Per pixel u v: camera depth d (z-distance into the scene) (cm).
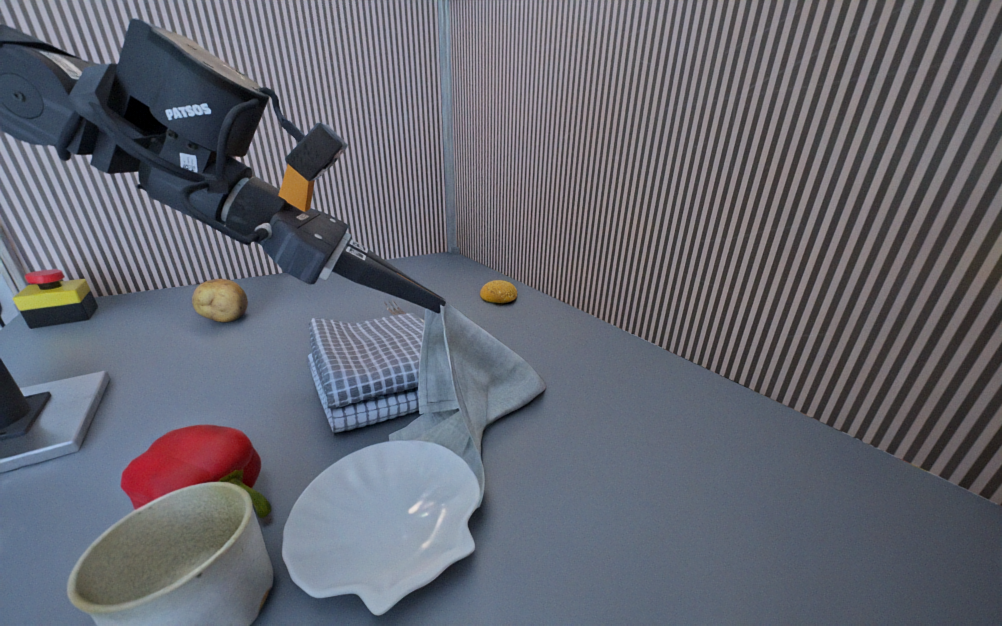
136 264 73.9
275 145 79.8
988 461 34.6
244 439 30.2
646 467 37.4
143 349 55.1
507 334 63.3
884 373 39.2
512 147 80.3
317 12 76.0
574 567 28.2
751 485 35.8
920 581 28.1
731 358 51.9
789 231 43.2
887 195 36.2
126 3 61.9
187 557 25.6
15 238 64.0
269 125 78.0
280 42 74.4
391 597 23.8
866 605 26.5
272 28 73.0
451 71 92.9
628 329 65.5
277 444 38.7
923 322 36.1
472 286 84.7
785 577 28.0
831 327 42.0
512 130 79.0
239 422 41.5
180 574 25.3
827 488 35.8
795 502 34.2
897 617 25.8
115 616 18.2
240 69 72.5
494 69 79.4
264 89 28.6
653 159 54.8
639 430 42.4
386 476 34.3
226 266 82.3
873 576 28.3
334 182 88.6
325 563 26.8
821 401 44.4
